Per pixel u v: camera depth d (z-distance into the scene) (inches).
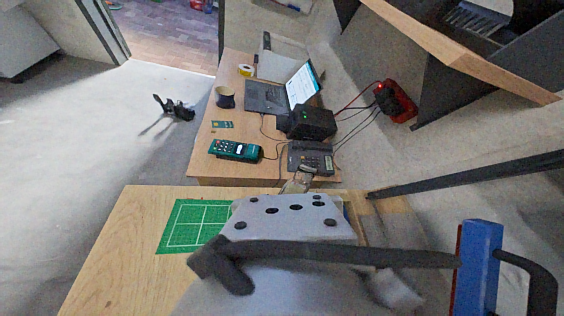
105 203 38.18
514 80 9.00
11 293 27.46
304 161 25.98
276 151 27.16
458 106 15.67
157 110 57.51
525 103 12.18
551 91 10.08
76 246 32.84
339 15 33.61
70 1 45.68
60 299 28.62
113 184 40.83
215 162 22.59
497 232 7.77
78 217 35.38
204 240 13.02
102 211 37.19
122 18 82.95
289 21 52.80
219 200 15.14
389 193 18.51
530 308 6.60
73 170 39.94
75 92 51.87
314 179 26.24
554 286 6.25
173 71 71.81
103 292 10.02
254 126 28.93
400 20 10.63
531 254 11.12
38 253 30.82
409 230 17.13
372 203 20.08
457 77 12.41
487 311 7.61
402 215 17.99
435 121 17.46
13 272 28.73
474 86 13.37
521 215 11.70
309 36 55.35
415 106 19.07
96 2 49.90
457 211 14.89
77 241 33.28
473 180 12.39
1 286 27.55
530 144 11.74
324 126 25.86
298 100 31.41
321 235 2.76
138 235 12.05
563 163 9.16
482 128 14.10
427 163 17.63
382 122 23.65
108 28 55.76
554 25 6.46
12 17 43.51
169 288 10.98
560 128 10.75
